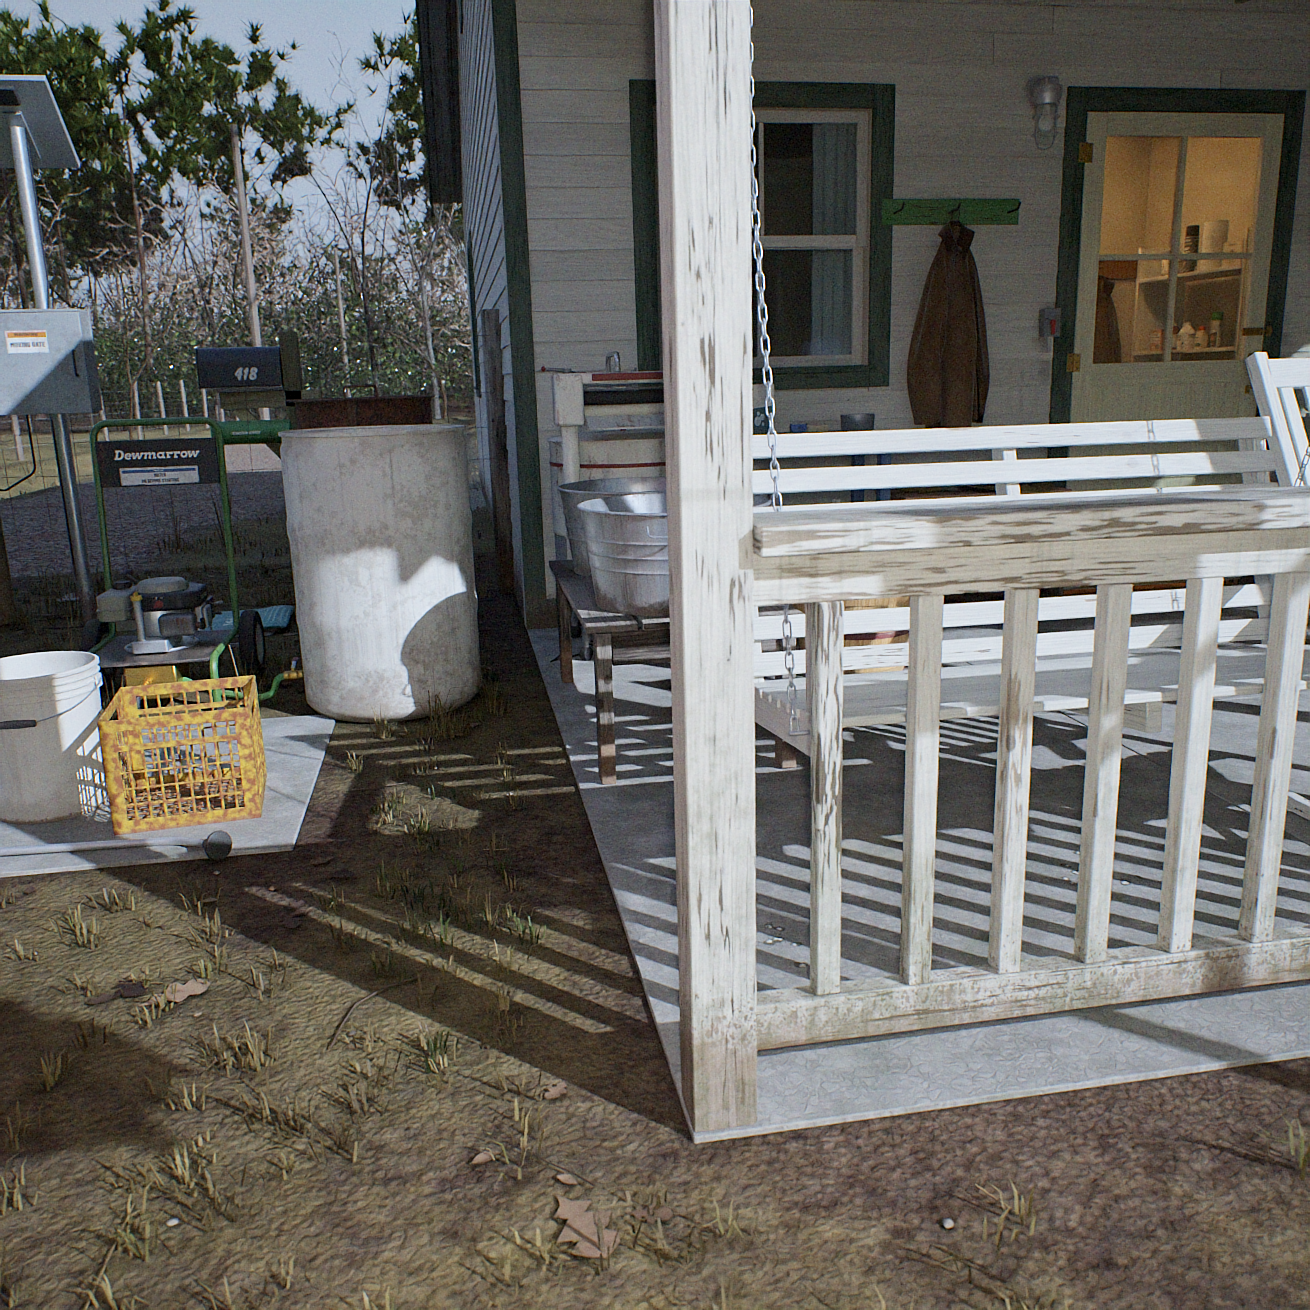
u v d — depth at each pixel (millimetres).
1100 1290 1294
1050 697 1886
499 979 2007
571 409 3936
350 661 3483
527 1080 1716
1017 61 4633
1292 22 4800
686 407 1336
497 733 3422
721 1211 1434
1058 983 1648
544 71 4334
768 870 2400
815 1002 1583
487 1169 1522
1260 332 5042
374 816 2770
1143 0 4625
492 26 4278
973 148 4684
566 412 3935
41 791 2762
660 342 4715
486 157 5618
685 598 1389
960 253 4614
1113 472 2381
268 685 4032
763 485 2257
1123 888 2271
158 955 2126
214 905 2332
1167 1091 1649
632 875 2394
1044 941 2070
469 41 6634
